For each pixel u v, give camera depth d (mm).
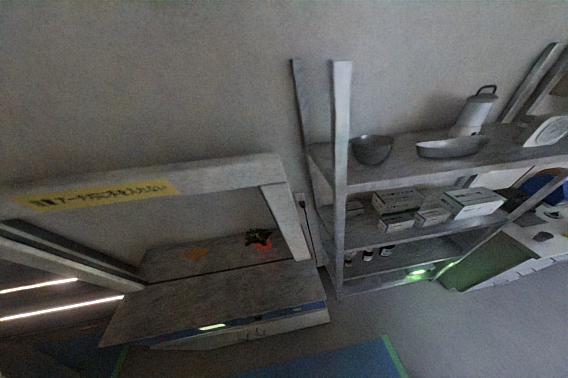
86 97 483
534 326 1333
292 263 889
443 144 576
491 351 1236
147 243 982
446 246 1228
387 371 1180
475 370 1168
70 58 425
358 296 1552
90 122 526
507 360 1197
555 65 645
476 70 619
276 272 855
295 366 1220
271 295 774
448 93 662
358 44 506
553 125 540
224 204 871
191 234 995
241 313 725
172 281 844
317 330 1375
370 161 525
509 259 997
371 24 479
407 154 593
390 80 592
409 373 1171
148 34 420
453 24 512
